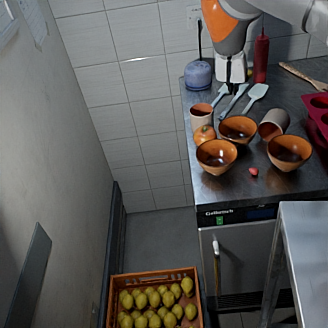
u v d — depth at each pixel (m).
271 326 1.325
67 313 0.997
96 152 1.539
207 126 1.002
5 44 0.804
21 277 0.756
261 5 0.483
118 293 1.481
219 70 1.037
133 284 1.480
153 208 2.011
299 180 0.874
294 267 0.663
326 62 1.287
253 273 1.160
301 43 1.304
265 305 1.134
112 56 1.307
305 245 0.695
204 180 0.922
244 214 0.916
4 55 0.815
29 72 0.942
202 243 1.005
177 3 1.177
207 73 1.224
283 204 0.779
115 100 1.452
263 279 1.197
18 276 0.755
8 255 0.726
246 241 1.008
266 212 0.913
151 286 1.495
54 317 0.909
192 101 1.219
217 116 1.130
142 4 1.174
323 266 0.656
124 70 1.352
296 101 1.130
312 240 0.701
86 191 1.322
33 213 0.863
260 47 1.140
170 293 1.363
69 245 1.078
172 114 1.520
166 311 1.352
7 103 0.801
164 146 1.657
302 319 0.592
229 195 0.870
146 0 1.165
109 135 1.591
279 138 0.918
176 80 1.396
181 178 1.831
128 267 1.763
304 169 0.900
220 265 1.019
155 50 1.297
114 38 1.256
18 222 0.784
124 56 1.309
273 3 0.461
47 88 1.057
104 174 1.635
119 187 1.861
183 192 1.917
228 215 0.915
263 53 1.154
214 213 0.905
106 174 1.675
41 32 1.060
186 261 1.741
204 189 0.897
